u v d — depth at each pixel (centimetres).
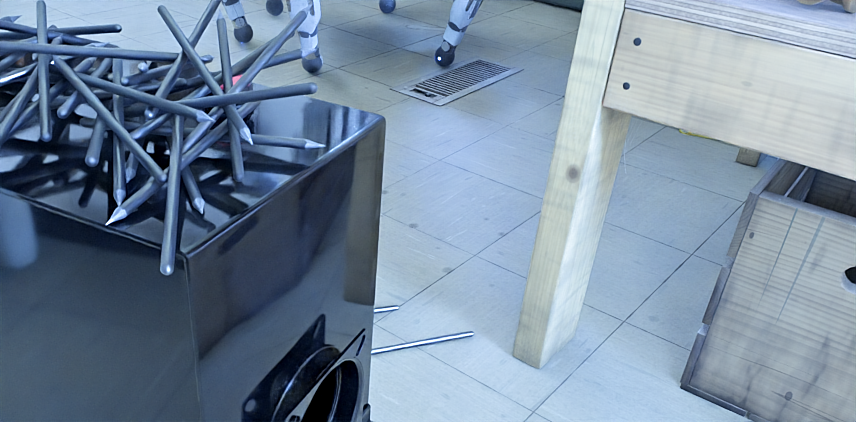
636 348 93.9
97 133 48.3
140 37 184.7
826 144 60.7
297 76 169.0
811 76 59.5
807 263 73.8
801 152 62.1
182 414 51.2
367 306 70.7
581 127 73.5
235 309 49.4
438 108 157.8
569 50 195.0
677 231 119.1
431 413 82.3
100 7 203.5
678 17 64.0
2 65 61.6
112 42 180.3
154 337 48.5
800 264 74.2
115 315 49.3
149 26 192.4
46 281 51.0
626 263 110.4
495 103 161.7
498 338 94.0
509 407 83.8
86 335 51.9
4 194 48.4
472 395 85.1
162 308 46.7
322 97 159.4
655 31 65.6
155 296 46.4
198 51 178.9
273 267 52.3
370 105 157.2
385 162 134.9
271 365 56.5
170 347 48.2
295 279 55.8
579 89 72.1
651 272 108.7
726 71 63.3
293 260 54.6
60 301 51.4
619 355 92.6
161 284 45.6
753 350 80.8
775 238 74.7
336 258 61.2
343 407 70.5
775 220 74.0
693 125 66.7
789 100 61.1
